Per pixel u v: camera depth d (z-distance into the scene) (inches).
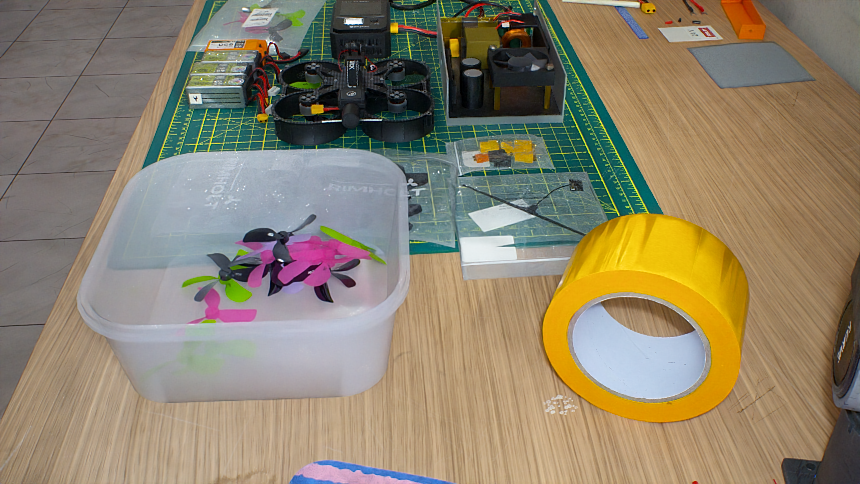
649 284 18.40
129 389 21.78
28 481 19.44
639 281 18.46
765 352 22.67
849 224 27.50
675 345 21.53
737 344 18.41
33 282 72.84
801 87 35.75
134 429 20.68
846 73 37.61
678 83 36.18
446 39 37.95
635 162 30.84
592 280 18.91
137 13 124.61
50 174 87.47
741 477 19.34
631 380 20.83
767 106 34.35
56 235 78.54
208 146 31.86
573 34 40.69
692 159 30.97
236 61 35.80
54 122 96.85
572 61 37.84
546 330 20.23
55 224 80.01
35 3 128.43
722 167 30.49
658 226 19.65
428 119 31.86
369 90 32.88
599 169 30.23
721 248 19.65
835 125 32.98
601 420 20.77
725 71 37.03
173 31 118.80
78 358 22.74
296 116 33.78
